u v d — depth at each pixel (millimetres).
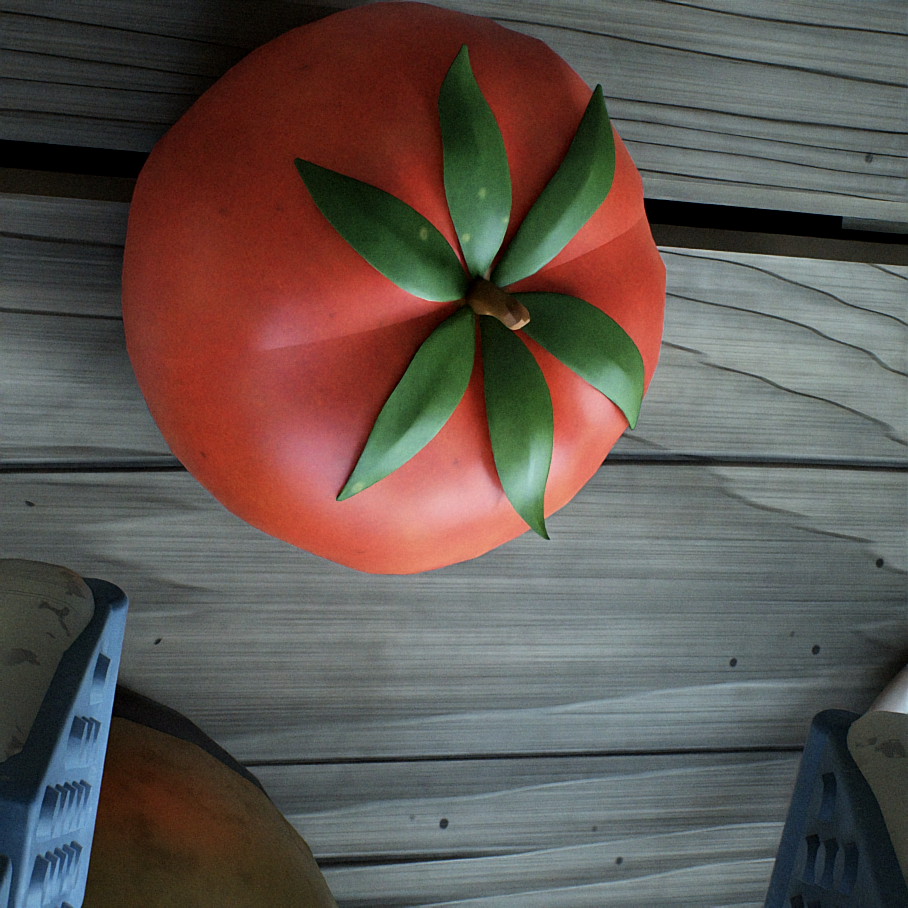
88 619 156
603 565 325
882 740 157
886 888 143
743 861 343
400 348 258
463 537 271
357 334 256
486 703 320
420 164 257
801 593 340
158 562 297
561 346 265
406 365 258
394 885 319
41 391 287
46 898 145
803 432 335
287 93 262
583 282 268
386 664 313
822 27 325
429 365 258
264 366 257
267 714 307
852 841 150
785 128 325
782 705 342
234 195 257
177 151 265
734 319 327
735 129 322
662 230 322
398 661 314
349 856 315
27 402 286
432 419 258
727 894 343
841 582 342
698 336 325
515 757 324
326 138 257
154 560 297
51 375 287
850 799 153
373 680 313
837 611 343
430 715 317
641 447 324
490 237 261
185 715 302
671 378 325
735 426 330
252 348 256
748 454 332
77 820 153
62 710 145
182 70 287
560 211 263
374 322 256
